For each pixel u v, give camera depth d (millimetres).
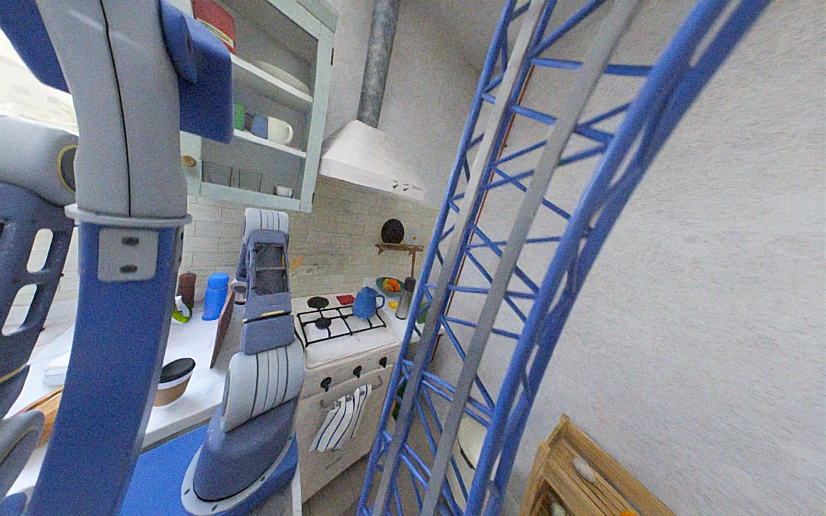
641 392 958
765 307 808
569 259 141
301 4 752
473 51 1476
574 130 145
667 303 916
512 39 1333
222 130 240
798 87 824
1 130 292
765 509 830
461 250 265
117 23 160
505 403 163
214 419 439
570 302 180
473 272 1551
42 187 304
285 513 446
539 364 193
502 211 1418
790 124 819
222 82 218
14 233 295
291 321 482
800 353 782
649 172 972
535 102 1331
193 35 201
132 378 217
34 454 590
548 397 1174
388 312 1344
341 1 1060
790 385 791
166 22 169
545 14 219
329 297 1422
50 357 773
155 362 223
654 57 1019
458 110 1645
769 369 806
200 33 207
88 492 234
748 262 826
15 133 295
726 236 851
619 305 998
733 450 848
